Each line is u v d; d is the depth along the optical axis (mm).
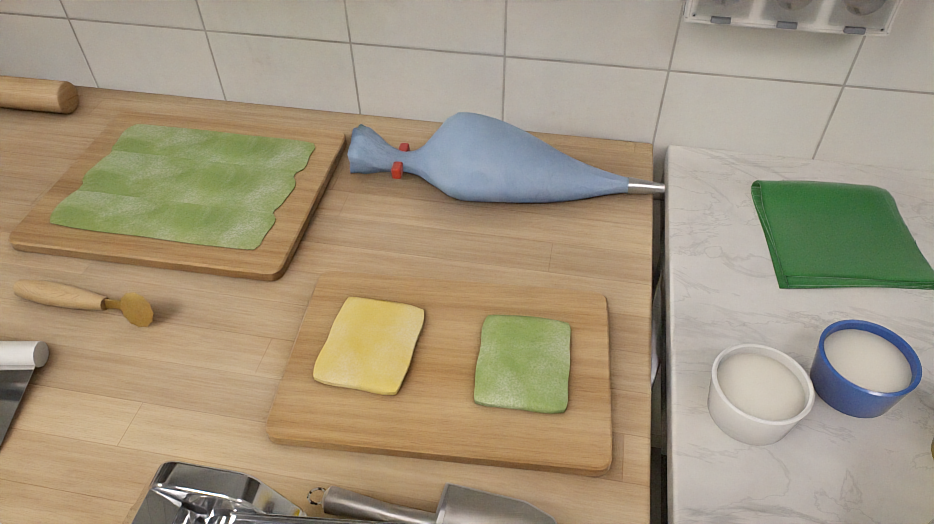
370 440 603
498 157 791
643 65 854
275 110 980
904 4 749
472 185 795
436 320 694
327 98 976
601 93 891
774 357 630
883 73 806
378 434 606
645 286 743
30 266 773
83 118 971
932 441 608
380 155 842
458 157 787
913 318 709
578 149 910
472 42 875
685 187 855
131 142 902
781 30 793
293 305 730
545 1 820
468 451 594
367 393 636
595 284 746
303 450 613
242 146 894
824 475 592
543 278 753
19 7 964
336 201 844
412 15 864
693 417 632
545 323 679
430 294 718
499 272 759
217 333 705
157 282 754
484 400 621
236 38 934
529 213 825
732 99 864
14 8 967
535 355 652
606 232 801
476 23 856
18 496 586
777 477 591
